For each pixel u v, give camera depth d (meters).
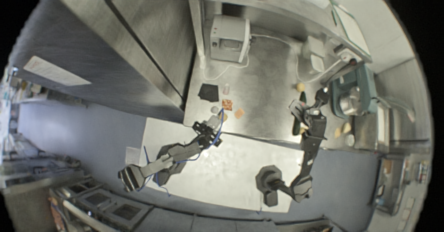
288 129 0.855
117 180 1.740
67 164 1.530
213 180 0.923
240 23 0.618
